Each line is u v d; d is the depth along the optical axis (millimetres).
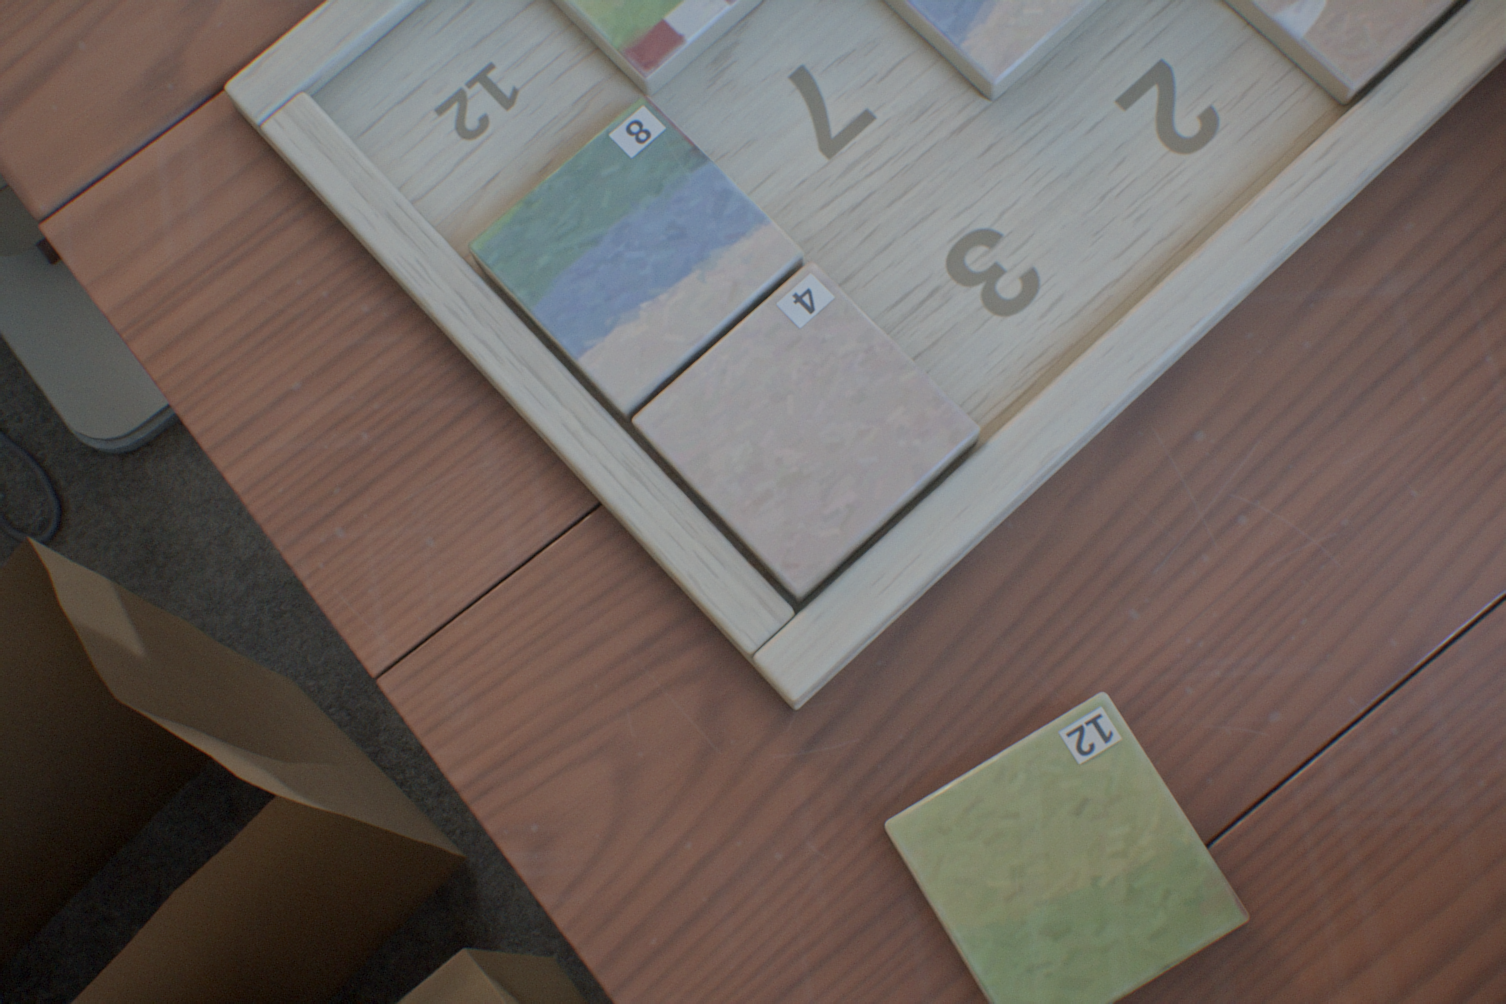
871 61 497
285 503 483
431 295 480
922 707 459
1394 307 476
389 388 489
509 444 483
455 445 484
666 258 475
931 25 487
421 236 484
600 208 480
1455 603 457
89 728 1050
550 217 480
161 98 513
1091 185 484
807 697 457
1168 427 472
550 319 473
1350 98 480
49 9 523
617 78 500
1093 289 477
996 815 441
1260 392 473
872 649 464
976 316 477
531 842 458
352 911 1068
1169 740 453
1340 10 479
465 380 488
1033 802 441
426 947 1189
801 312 469
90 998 813
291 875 922
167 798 1218
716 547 459
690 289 473
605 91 500
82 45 519
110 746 1088
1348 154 473
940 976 443
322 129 494
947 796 443
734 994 446
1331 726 452
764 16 502
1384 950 438
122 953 807
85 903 1210
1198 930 432
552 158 496
